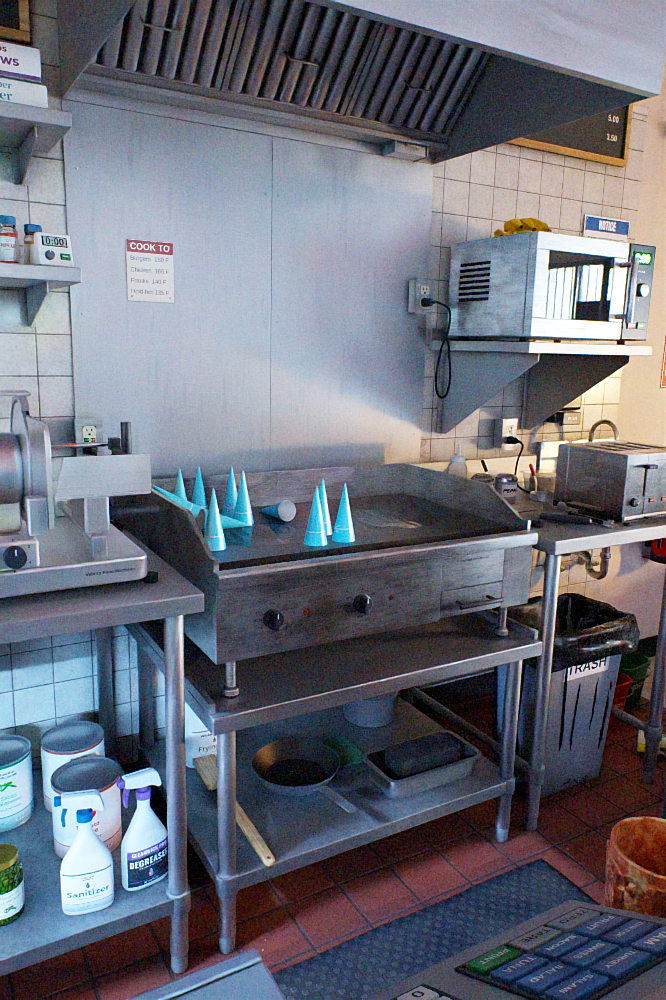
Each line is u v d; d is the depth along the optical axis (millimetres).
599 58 1635
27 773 1902
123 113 1969
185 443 2219
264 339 2284
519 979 479
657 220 3047
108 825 1792
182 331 2153
